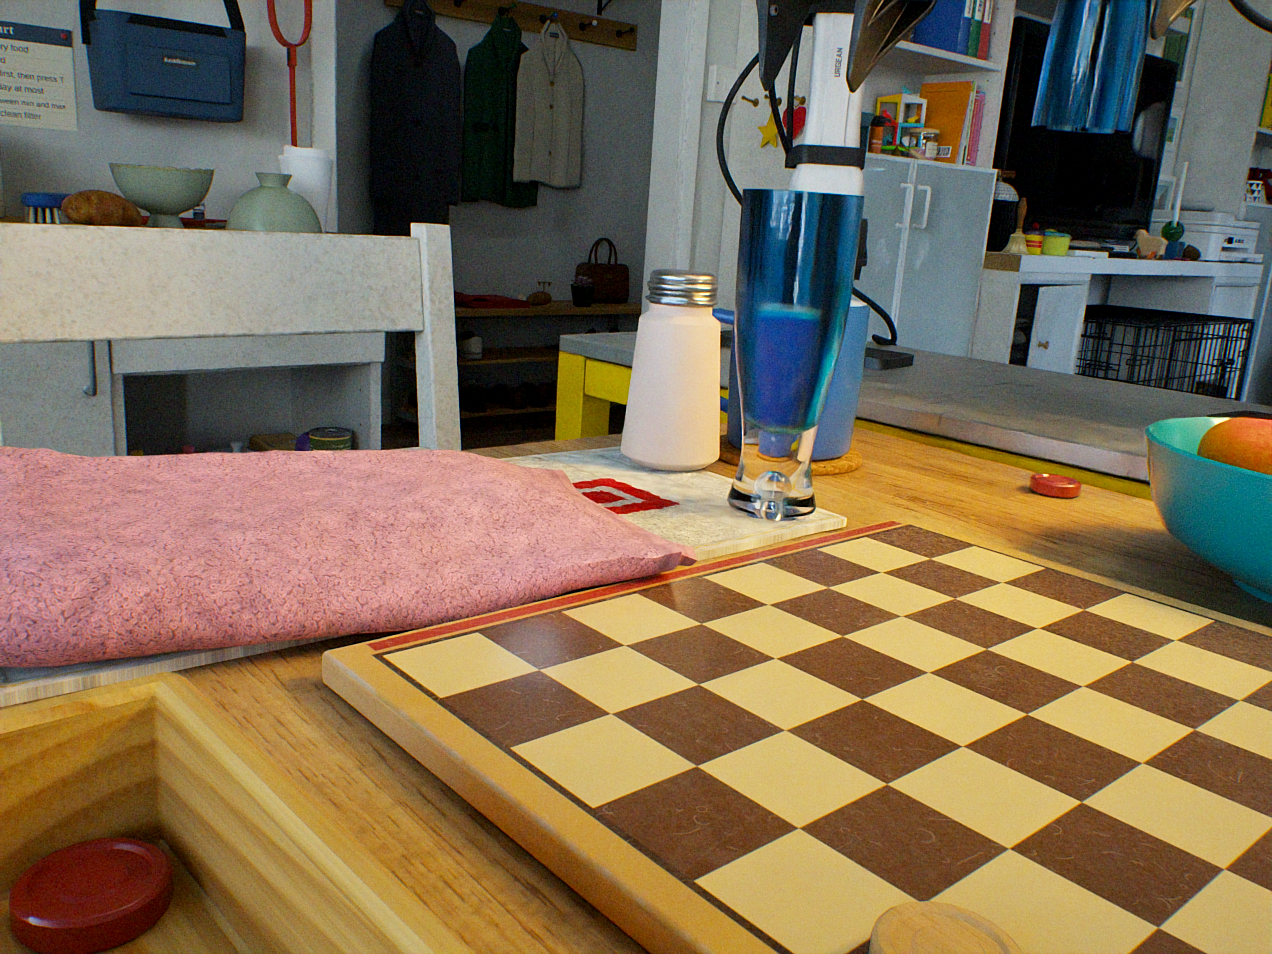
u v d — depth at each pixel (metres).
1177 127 4.299
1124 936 0.217
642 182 4.680
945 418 0.760
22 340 0.723
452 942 0.152
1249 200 4.302
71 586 0.309
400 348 4.058
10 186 1.825
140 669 0.322
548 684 0.312
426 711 0.291
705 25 2.668
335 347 1.821
